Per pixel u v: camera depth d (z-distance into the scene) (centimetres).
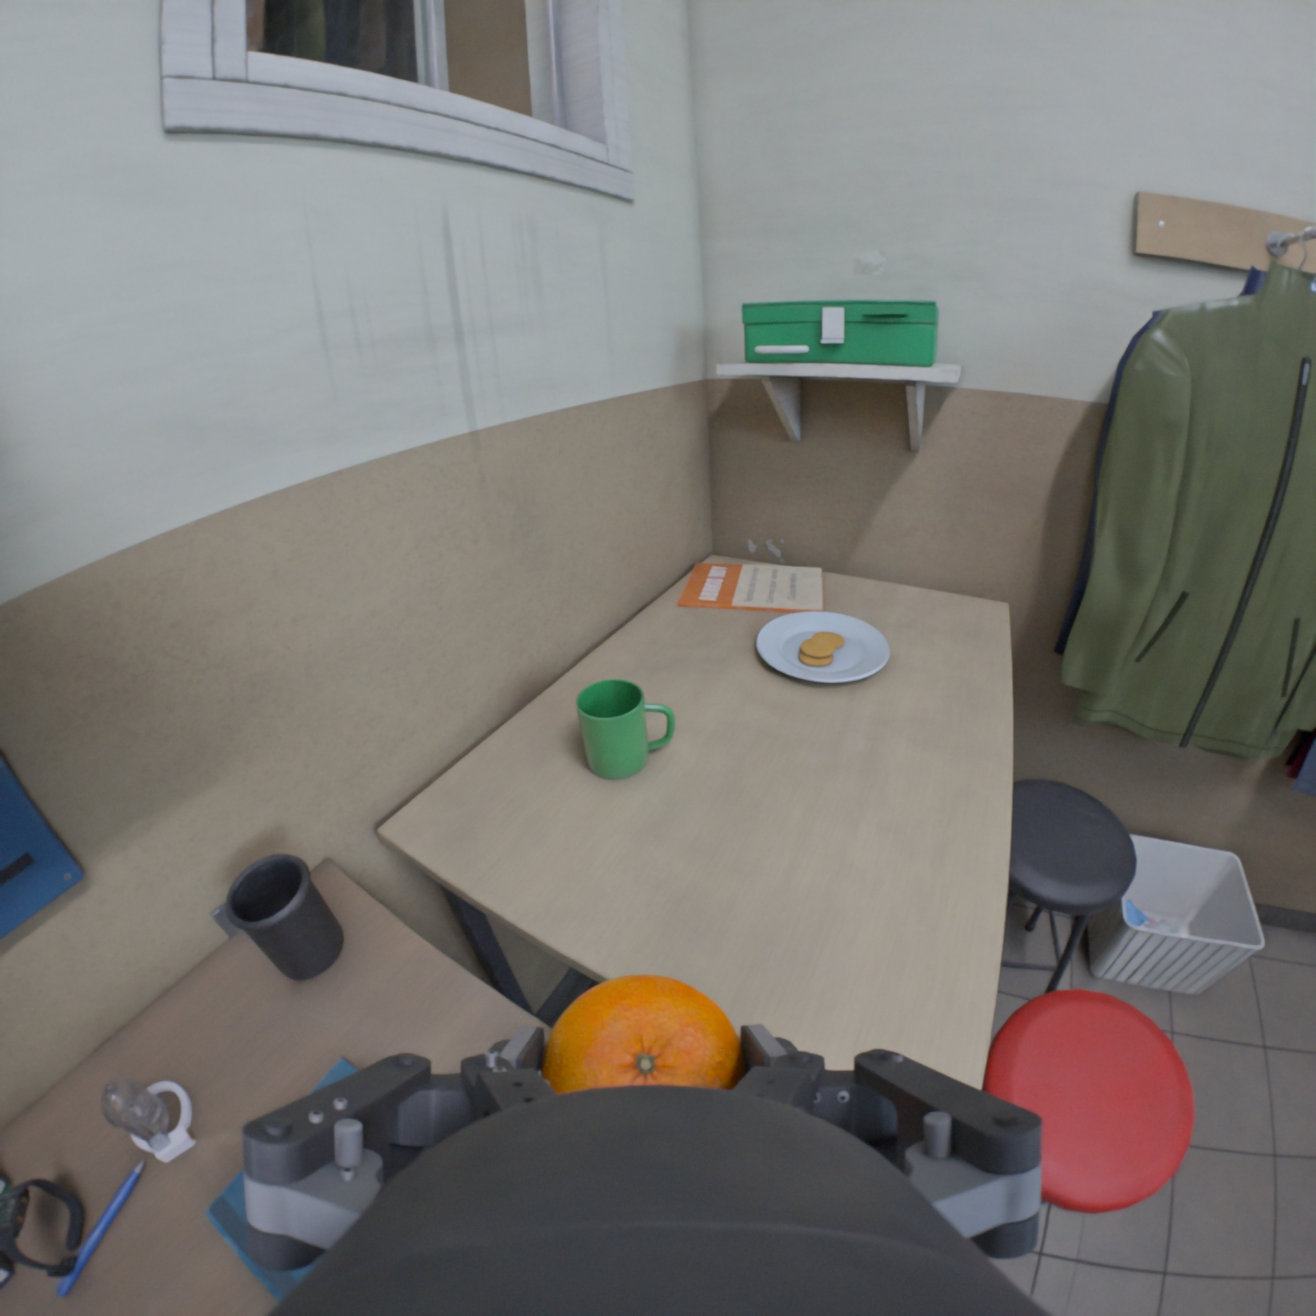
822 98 76.4
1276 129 41.9
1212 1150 53.4
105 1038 30.9
